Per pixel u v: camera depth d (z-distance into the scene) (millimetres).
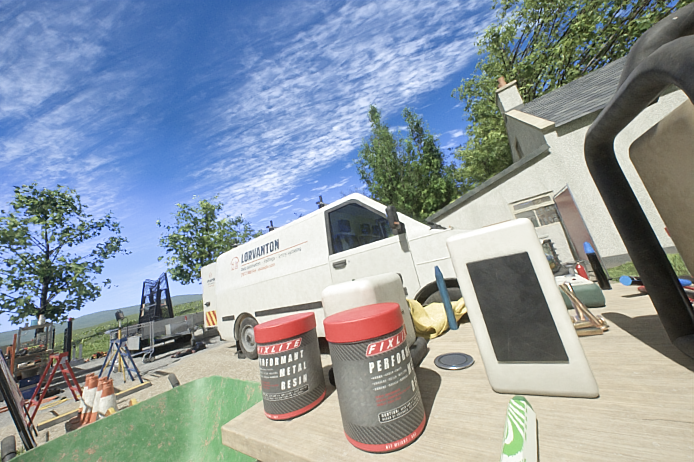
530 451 128
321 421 217
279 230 3447
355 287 270
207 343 6262
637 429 139
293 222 3293
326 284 2716
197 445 943
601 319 283
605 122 188
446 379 244
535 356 185
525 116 6717
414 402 176
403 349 187
